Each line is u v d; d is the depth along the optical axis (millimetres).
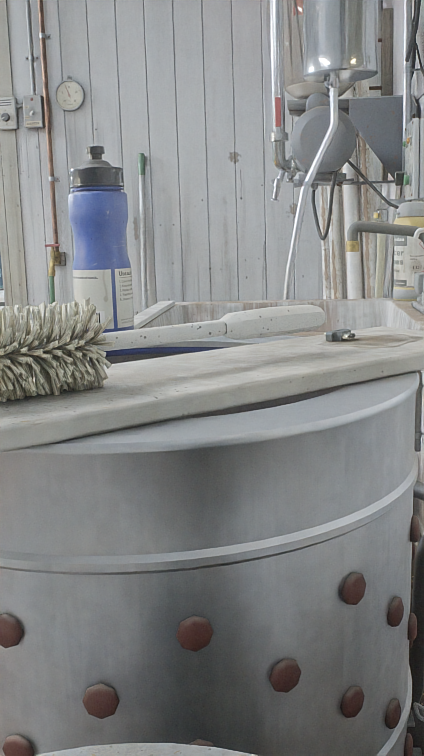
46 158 3222
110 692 517
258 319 640
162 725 528
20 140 3219
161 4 3050
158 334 595
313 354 684
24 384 513
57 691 528
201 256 3231
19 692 537
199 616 517
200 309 1768
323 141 1865
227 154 3137
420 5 1956
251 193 3157
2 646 526
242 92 3082
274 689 542
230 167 3146
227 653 527
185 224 3212
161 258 3251
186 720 530
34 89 3152
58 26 3111
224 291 3249
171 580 508
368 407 559
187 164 3163
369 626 598
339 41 1817
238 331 632
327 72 1858
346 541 562
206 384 568
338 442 541
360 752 612
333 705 579
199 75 3087
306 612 548
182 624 511
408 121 2055
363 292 2448
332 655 570
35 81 3167
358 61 1827
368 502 575
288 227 3167
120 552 502
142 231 3178
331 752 586
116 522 498
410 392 616
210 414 1000
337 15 1806
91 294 904
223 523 508
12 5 3114
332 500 546
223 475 502
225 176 3155
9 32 3137
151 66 3101
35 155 3225
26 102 3143
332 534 545
